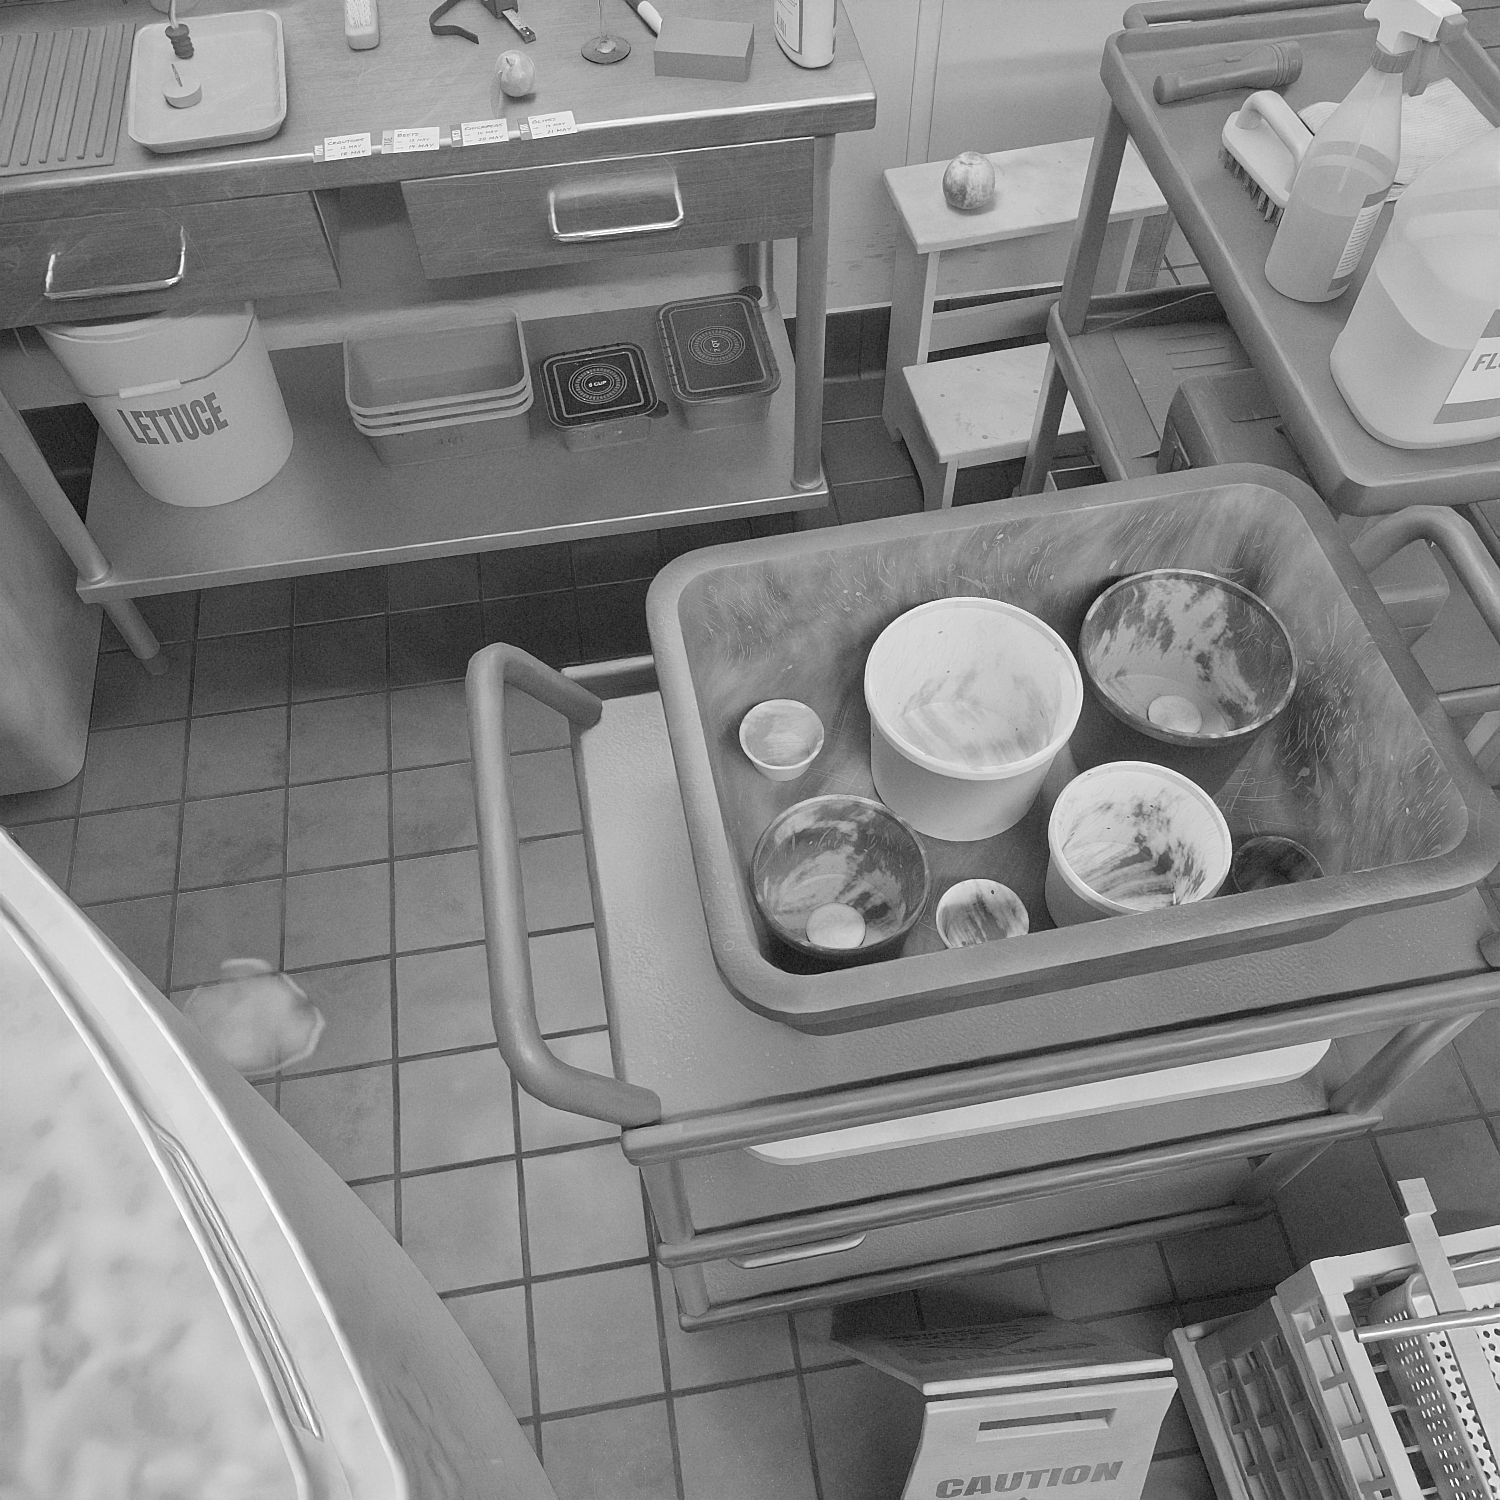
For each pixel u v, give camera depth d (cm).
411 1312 121.3
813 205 167.6
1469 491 120.4
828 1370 163.4
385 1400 84.6
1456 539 110.8
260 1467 71.7
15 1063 84.0
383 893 199.2
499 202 157.1
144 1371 74.3
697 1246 122.6
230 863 202.3
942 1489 118.7
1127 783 102.4
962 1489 119.1
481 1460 110.8
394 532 205.7
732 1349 164.8
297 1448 72.5
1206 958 101.0
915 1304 167.5
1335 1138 130.7
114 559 203.5
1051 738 107.5
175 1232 78.4
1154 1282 168.3
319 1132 180.0
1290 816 109.6
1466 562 109.7
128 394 184.2
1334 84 155.6
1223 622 109.7
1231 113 152.7
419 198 155.1
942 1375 111.4
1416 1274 115.4
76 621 216.0
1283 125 137.6
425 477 211.9
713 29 154.4
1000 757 113.4
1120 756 106.0
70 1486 71.3
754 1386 162.5
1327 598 103.0
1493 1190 173.9
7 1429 72.8
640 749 115.4
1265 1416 133.1
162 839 204.7
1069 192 207.0
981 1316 166.4
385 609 228.7
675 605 101.1
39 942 94.1
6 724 193.5
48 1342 75.2
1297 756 108.9
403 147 147.9
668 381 223.1
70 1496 71.1
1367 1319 141.0
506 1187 175.7
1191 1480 156.5
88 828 205.9
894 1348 140.8
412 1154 178.2
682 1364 163.9
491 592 230.2
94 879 201.1
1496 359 114.7
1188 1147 126.9
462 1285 169.2
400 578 232.1
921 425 227.7
